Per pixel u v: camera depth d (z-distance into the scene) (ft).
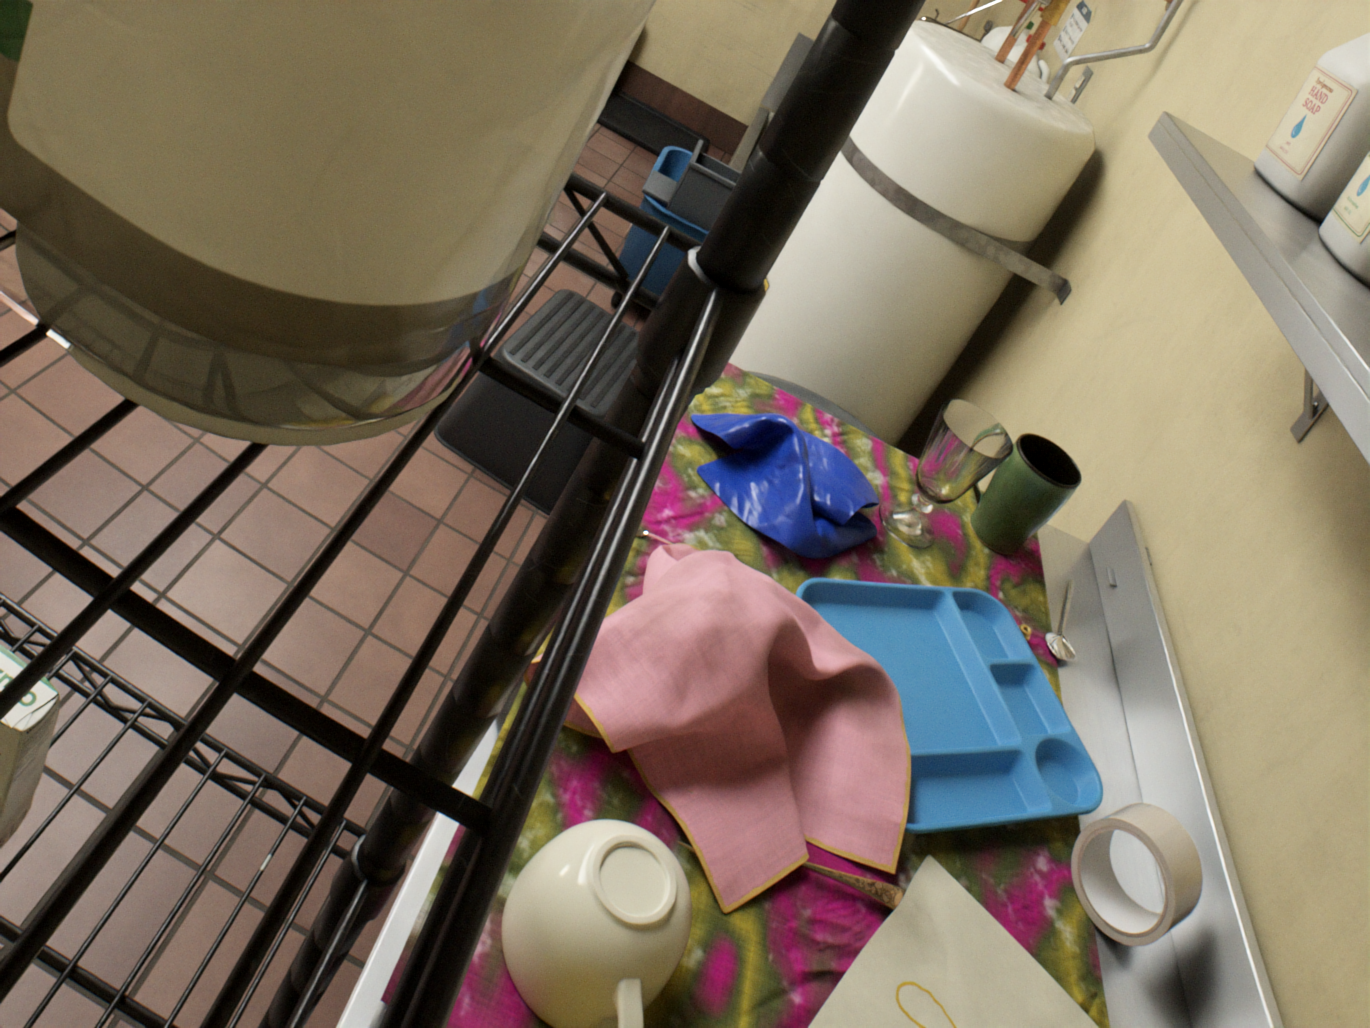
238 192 0.522
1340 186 2.827
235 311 0.545
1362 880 1.903
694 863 1.944
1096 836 2.286
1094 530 3.988
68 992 2.998
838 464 3.416
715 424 3.399
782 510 3.095
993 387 6.036
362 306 0.576
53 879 3.242
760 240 1.079
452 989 0.370
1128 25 7.199
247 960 0.345
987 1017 1.854
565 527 1.192
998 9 12.365
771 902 1.926
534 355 6.730
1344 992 1.799
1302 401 3.162
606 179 11.434
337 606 5.044
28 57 0.516
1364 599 2.393
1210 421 3.638
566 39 0.575
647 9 0.652
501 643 1.247
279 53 0.500
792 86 1.066
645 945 1.539
